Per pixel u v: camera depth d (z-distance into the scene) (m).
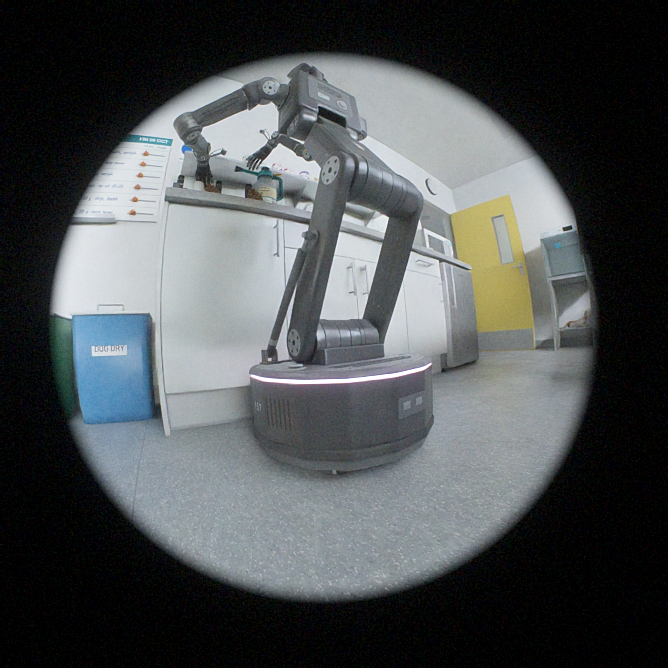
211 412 0.913
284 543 0.305
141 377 0.911
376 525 0.338
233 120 1.534
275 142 1.254
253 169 1.351
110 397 0.824
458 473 0.456
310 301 0.588
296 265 0.584
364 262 1.352
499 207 2.700
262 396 0.562
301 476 0.528
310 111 0.680
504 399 0.911
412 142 2.505
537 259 2.561
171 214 0.809
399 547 0.279
